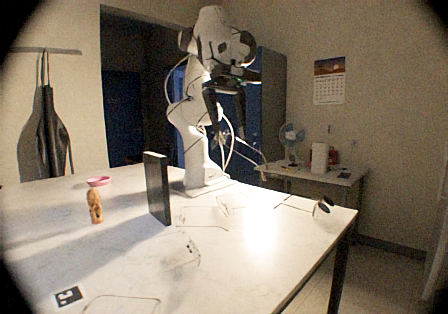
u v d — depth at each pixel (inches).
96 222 25.48
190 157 39.10
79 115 67.19
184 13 90.30
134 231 24.06
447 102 54.31
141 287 15.51
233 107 86.34
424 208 62.21
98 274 16.64
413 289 52.17
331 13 72.28
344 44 71.49
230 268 17.88
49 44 57.44
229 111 88.12
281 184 94.79
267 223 25.78
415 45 57.33
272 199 33.57
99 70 69.74
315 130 83.69
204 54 21.63
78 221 26.10
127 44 154.74
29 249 19.08
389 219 69.88
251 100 79.89
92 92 69.17
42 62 55.88
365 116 70.96
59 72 61.03
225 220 26.73
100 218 25.81
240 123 23.14
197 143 38.61
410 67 59.54
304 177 63.72
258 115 78.75
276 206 29.32
